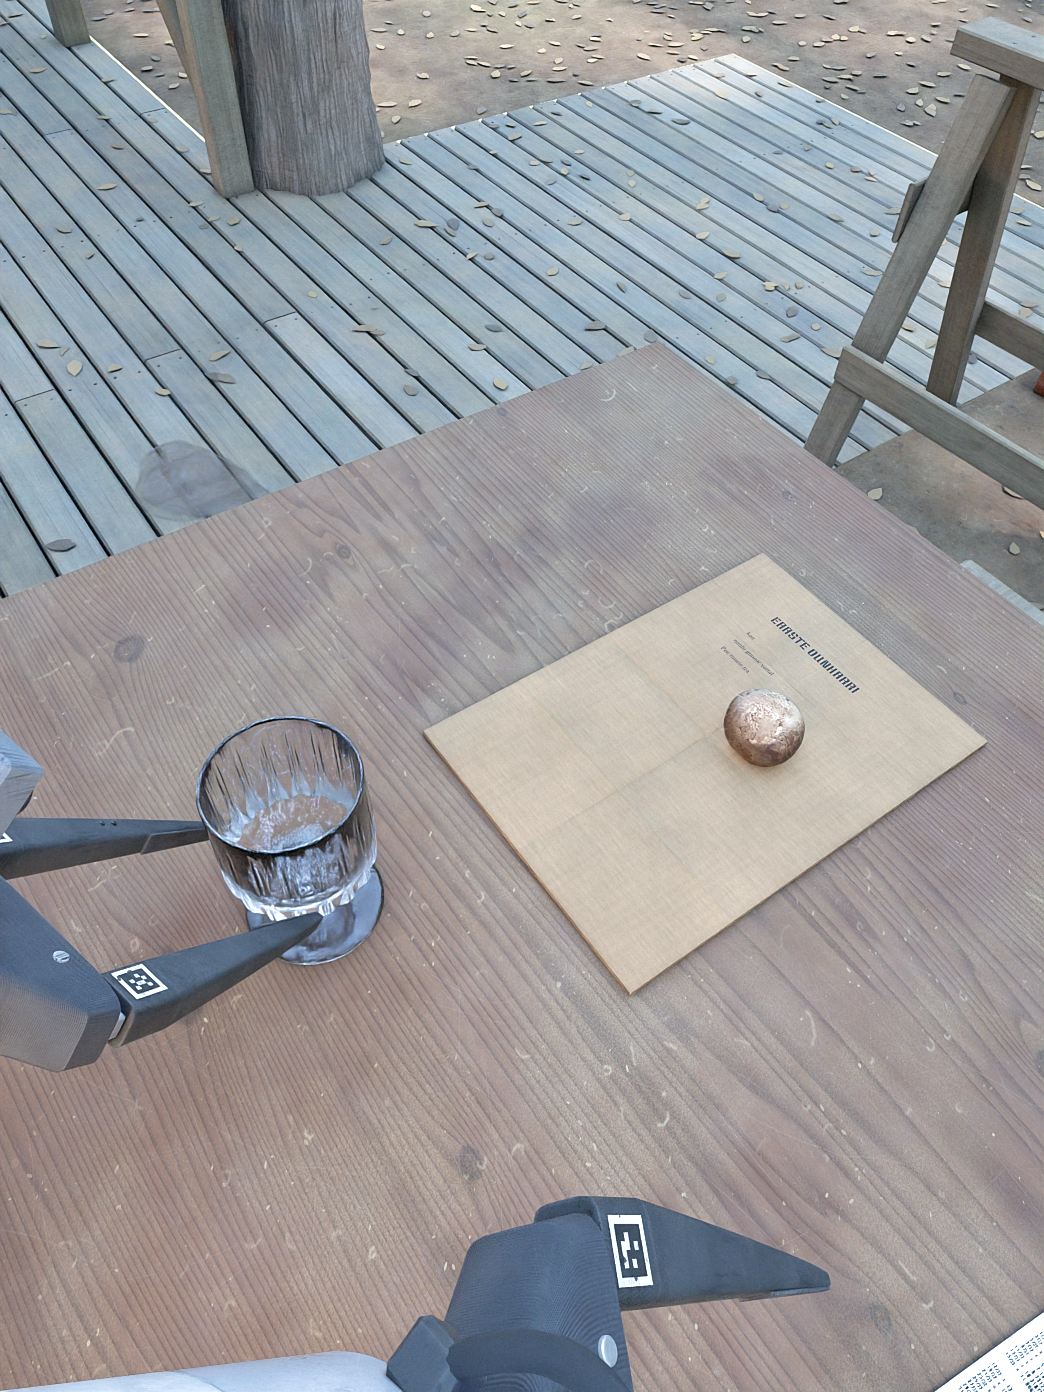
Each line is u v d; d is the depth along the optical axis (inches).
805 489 31.62
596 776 24.40
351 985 21.10
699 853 23.17
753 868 22.98
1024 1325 17.69
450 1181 18.82
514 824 23.48
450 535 29.75
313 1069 20.00
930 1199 18.91
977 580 29.33
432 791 24.16
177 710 25.40
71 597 27.68
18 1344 17.01
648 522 30.40
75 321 89.86
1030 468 65.30
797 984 21.46
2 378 84.24
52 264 95.66
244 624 27.28
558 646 27.18
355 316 92.06
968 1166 19.30
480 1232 18.30
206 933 21.71
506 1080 20.00
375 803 23.90
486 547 29.48
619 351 89.87
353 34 98.40
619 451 32.48
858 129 120.78
